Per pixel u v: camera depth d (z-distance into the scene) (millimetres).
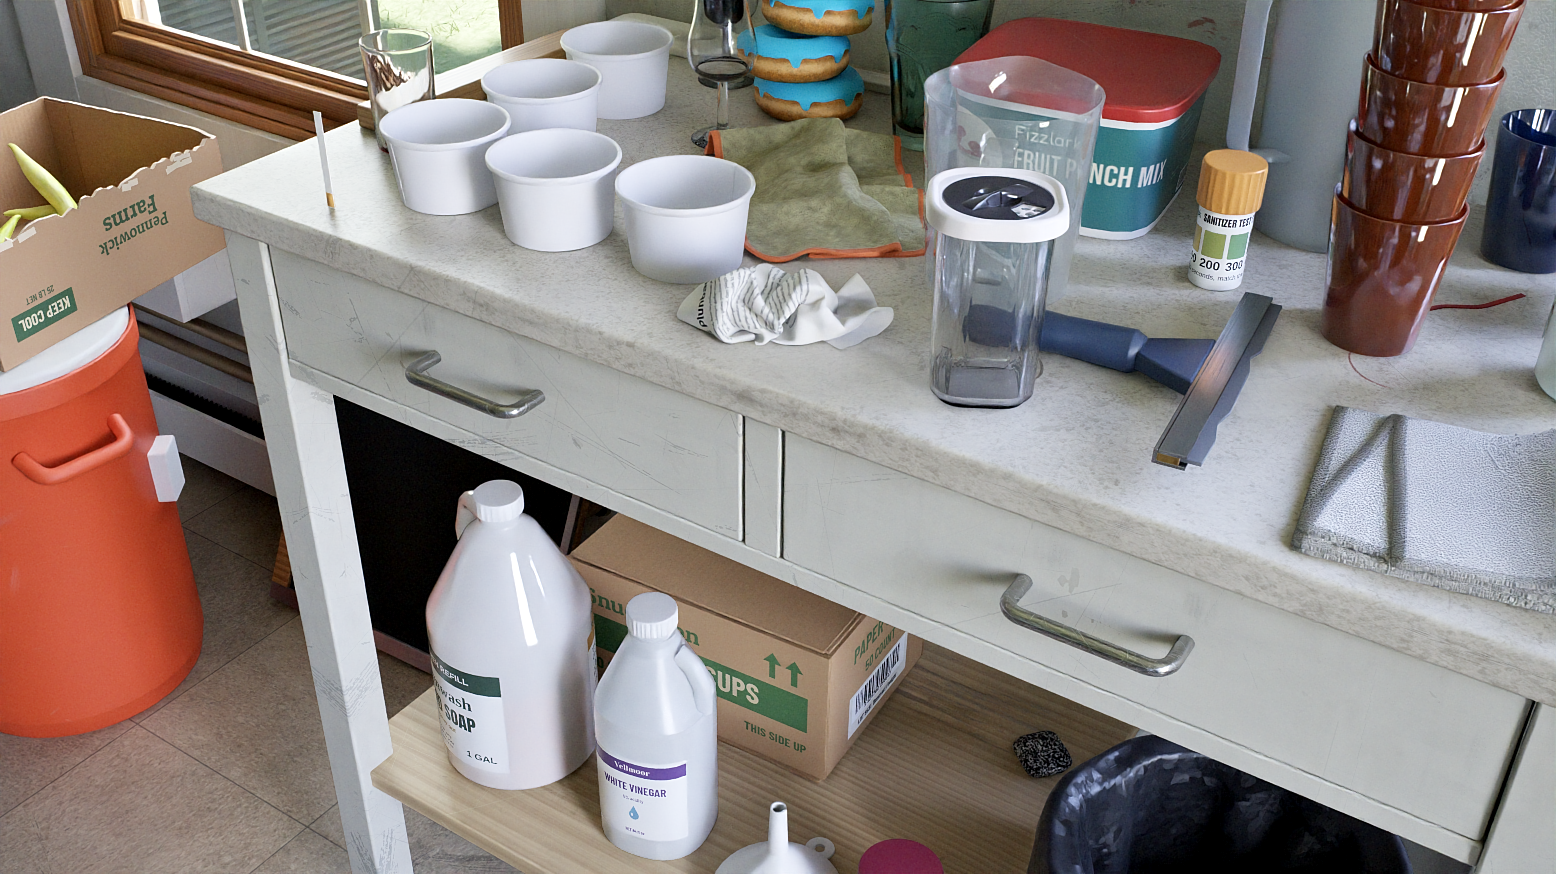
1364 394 929
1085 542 870
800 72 1260
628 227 1043
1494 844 804
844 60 1282
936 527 928
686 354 961
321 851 1735
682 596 1463
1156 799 1336
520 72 1251
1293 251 1098
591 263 1069
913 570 955
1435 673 782
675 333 984
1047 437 884
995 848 1422
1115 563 865
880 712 1575
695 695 1332
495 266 1063
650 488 1059
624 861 1403
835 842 1426
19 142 1918
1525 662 731
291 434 1277
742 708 1494
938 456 877
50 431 1681
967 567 928
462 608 1381
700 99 1347
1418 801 823
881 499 943
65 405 1680
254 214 1141
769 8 1270
